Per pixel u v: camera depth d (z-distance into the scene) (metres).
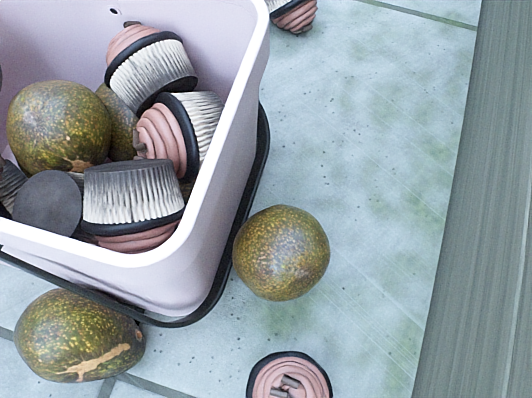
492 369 0.262
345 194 0.476
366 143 0.498
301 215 0.371
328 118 0.510
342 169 0.486
